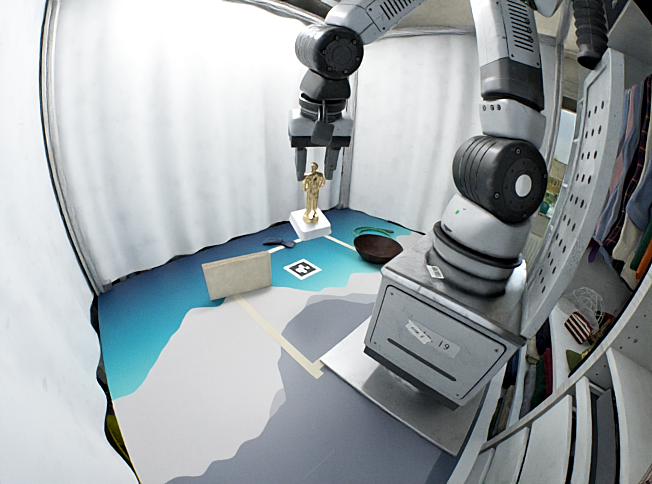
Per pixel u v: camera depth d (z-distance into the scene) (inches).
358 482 9.52
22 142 8.26
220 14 18.19
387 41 29.10
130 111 18.20
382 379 15.59
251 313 21.98
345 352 17.91
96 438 8.05
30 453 2.52
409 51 27.88
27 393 4.33
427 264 11.96
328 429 12.69
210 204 30.69
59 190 15.07
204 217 31.24
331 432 12.50
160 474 8.69
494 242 9.79
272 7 20.69
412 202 39.93
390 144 38.63
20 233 7.75
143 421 11.48
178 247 30.62
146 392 13.48
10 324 5.21
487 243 10.04
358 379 15.69
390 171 40.94
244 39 22.08
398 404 13.69
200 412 13.01
